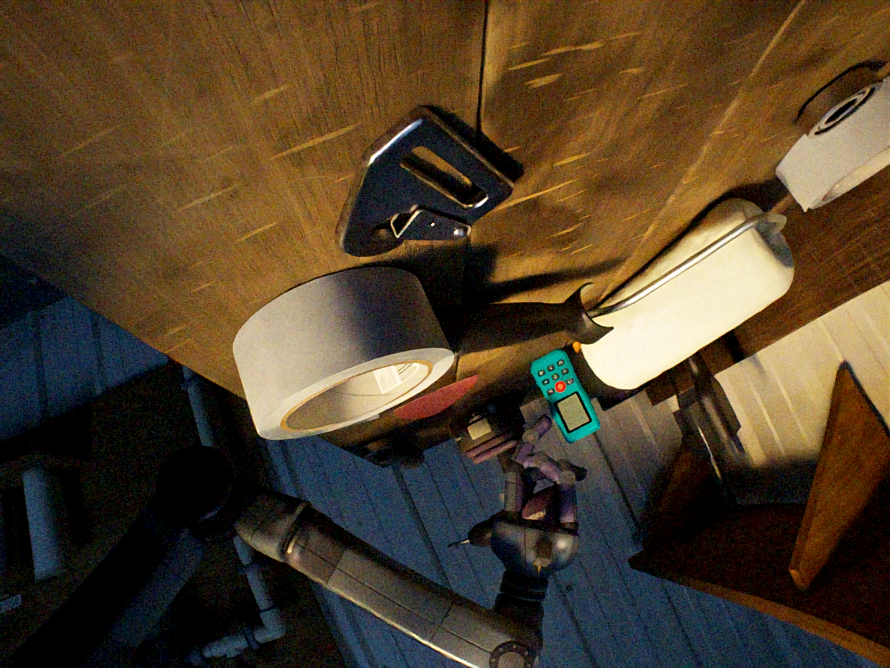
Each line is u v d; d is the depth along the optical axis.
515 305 0.326
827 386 0.598
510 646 0.457
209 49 0.099
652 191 0.296
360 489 1.093
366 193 0.170
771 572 0.539
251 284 0.200
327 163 0.156
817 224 0.489
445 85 0.145
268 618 0.871
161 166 0.123
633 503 1.074
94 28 0.081
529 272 0.335
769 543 0.625
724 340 0.761
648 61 0.171
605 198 0.276
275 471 1.109
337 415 0.289
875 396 0.521
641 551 0.974
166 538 0.494
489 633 0.467
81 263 0.138
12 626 0.934
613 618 0.984
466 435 0.824
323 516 0.557
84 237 0.130
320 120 0.137
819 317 0.537
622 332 0.447
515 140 0.189
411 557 1.044
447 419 0.789
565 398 0.630
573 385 0.629
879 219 0.411
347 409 0.292
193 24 0.091
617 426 1.133
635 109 0.200
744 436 0.822
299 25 0.105
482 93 0.159
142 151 0.115
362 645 0.962
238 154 0.134
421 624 0.480
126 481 1.055
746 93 0.221
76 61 0.085
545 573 0.548
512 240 0.276
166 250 0.156
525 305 0.330
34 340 1.206
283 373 0.210
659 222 0.356
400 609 0.488
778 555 0.571
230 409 1.119
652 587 0.990
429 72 0.138
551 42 0.145
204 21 0.092
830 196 0.353
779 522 0.674
